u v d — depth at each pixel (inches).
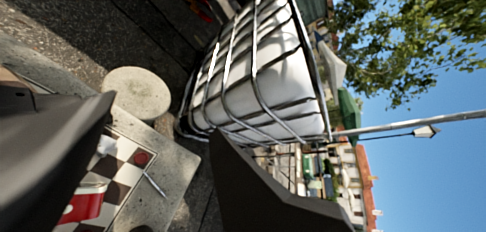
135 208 10.47
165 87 25.82
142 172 11.55
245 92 21.89
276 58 17.09
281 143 44.90
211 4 72.54
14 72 6.04
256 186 2.07
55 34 21.03
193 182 43.09
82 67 24.21
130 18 34.22
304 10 192.38
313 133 35.94
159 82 24.91
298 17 16.07
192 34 55.51
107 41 28.86
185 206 38.88
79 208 6.00
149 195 11.69
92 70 25.80
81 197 6.19
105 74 28.00
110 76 18.07
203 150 49.35
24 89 3.13
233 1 100.48
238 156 2.36
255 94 19.01
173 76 44.42
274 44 20.19
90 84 25.26
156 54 40.25
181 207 37.78
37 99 3.47
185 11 54.05
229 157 2.47
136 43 35.21
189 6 56.67
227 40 33.72
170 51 44.89
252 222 2.00
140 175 11.45
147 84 22.88
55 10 21.44
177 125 39.06
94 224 7.91
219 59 33.32
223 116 27.90
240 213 2.14
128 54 33.05
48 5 20.86
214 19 72.22
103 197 7.40
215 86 30.12
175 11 49.31
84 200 6.27
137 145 11.77
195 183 43.63
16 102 3.00
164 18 44.48
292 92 18.63
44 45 19.78
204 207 44.33
